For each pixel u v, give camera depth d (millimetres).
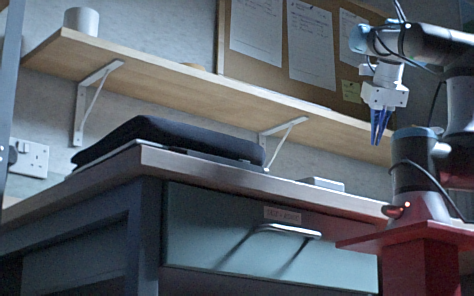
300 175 2687
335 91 2884
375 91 1987
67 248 1639
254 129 2584
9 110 1628
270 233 1520
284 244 1535
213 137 1563
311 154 2744
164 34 2479
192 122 2460
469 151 1603
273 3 2802
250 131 2598
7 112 1624
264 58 2705
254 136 2603
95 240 1556
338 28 2986
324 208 1600
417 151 1560
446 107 3305
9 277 1966
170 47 2481
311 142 2700
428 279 1457
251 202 1511
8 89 1639
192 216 1418
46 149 2115
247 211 1499
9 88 1641
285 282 1525
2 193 1572
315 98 2811
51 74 2183
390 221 1532
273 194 1511
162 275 1447
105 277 1498
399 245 1515
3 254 1784
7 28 1672
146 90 2290
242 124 2543
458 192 3195
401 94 2009
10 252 1759
